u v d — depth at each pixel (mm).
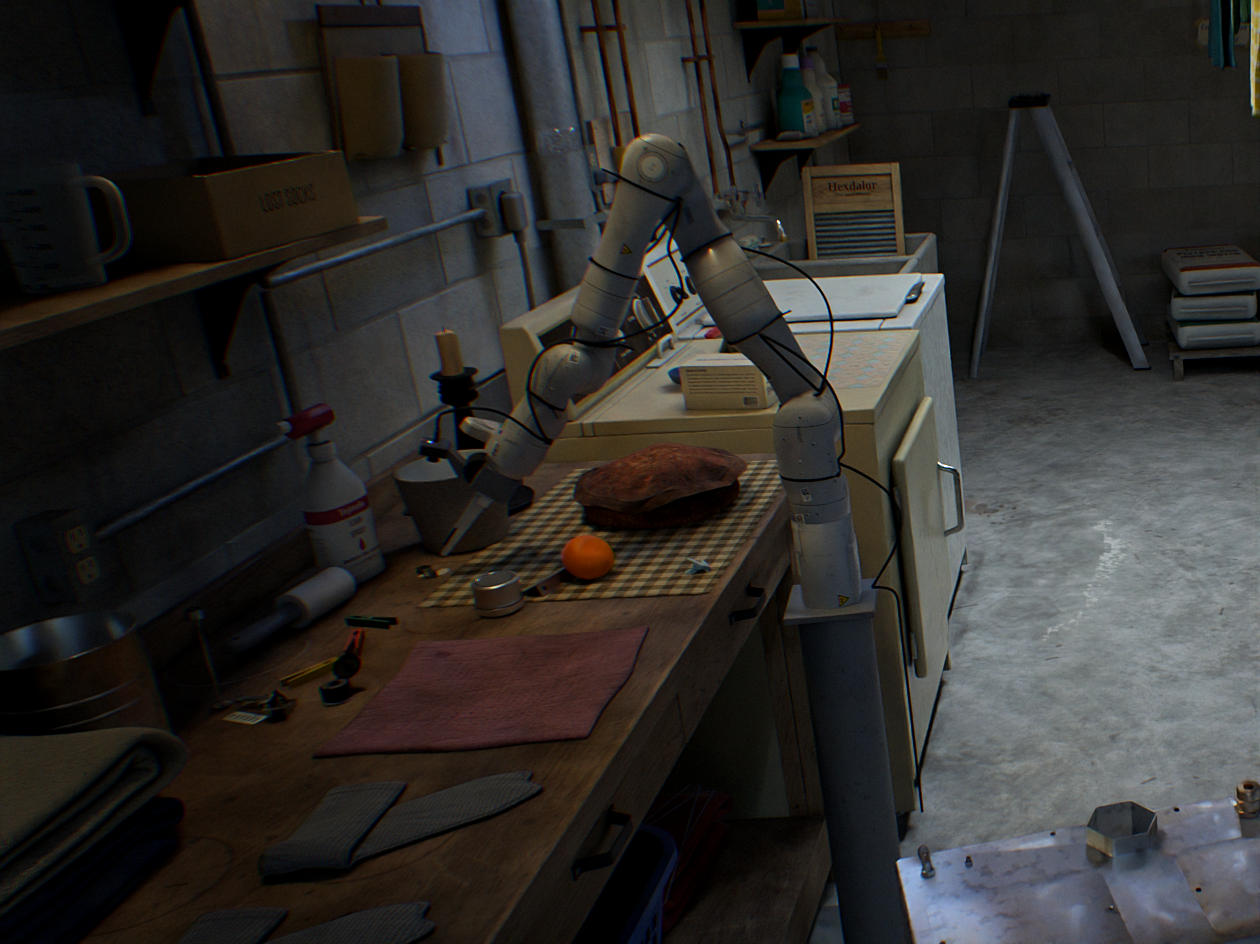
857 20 6520
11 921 1208
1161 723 3363
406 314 2529
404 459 2473
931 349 3691
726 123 4647
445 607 1985
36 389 1667
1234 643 3759
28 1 1682
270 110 2153
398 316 2504
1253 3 3387
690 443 2691
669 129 4054
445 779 1528
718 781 2954
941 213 6841
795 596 2246
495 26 2947
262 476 2091
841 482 2140
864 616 2178
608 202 3494
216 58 2029
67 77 1739
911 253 4990
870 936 2396
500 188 2825
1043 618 3969
